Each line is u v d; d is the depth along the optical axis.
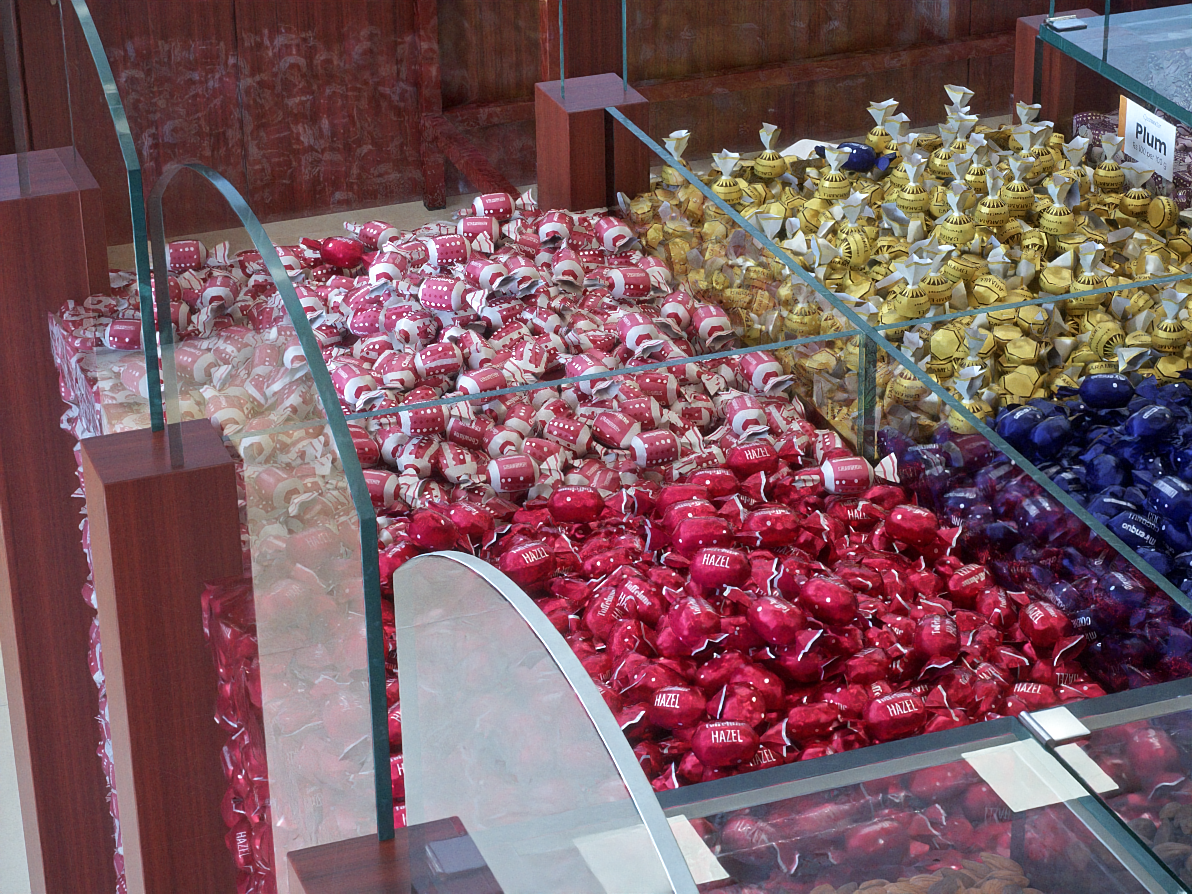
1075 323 1.963
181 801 1.724
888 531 1.693
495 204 2.180
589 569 1.645
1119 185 2.188
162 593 1.665
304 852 1.290
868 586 1.624
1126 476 1.721
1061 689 1.556
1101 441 1.766
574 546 1.702
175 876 1.743
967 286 2.003
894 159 2.233
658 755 1.469
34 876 2.318
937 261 1.947
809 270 2.065
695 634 1.496
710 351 2.001
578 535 1.737
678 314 1.989
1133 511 1.682
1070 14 2.366
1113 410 1.840
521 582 1.605
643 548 1.666
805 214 2.119
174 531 1.652
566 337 1.926
